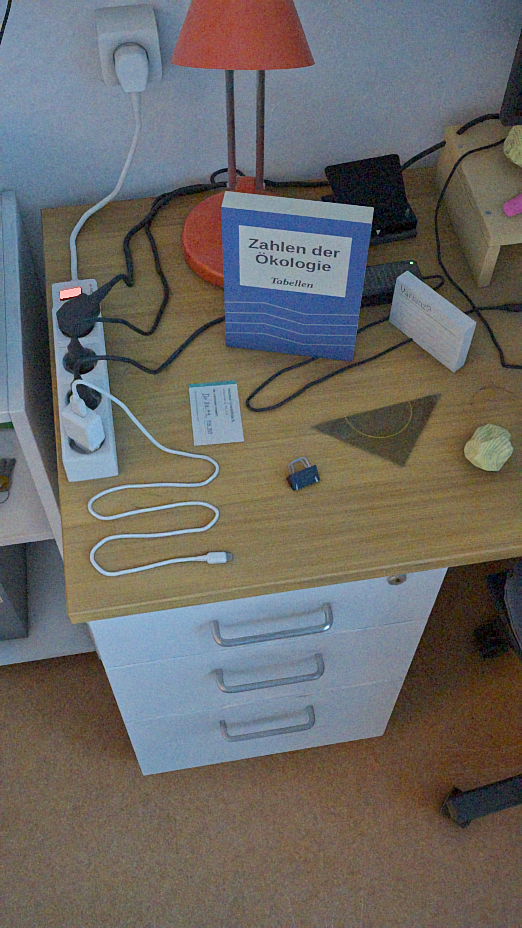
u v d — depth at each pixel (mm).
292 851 1529
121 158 1253
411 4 1137
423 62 1208
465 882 1507
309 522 1004
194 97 1195
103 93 1168
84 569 973
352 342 1088
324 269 998
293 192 1272
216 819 1554
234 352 1125
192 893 1494
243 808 1564
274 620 1095
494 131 1212
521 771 1600
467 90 1255
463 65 1221
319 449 1053
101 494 1016
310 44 1160
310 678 1189
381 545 990
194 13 851
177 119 1217
